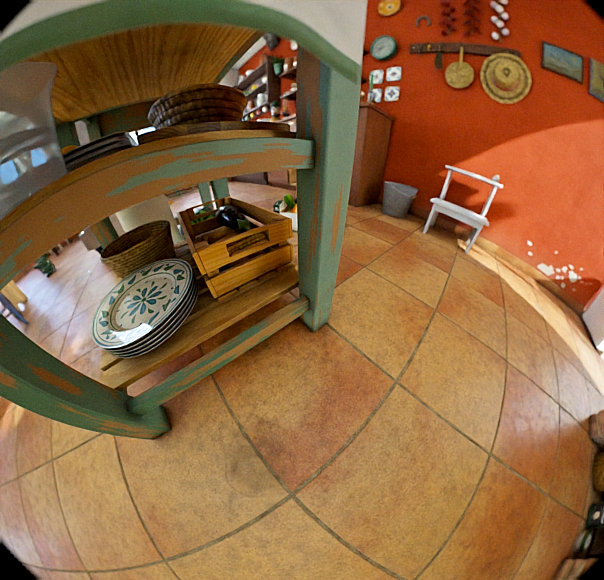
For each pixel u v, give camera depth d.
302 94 0.129
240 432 0.249
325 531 0.116
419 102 0.728
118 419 0.125
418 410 0.274
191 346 0.254
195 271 0.402
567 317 0.388
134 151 0.083
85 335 0.335
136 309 0.244
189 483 0.155
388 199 1.157
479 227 0.701
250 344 0.295
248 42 0.128
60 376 0.069
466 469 0.154
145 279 0.308
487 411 0.232
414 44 0.396
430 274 0.643
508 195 0.642
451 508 0.103
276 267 0.383
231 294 0.334
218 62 0.172
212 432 0.240
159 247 0.354
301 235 0.274
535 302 0.502
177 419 0.244
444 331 0.425
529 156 0.399
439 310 0.489
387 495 0.157
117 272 0.296
